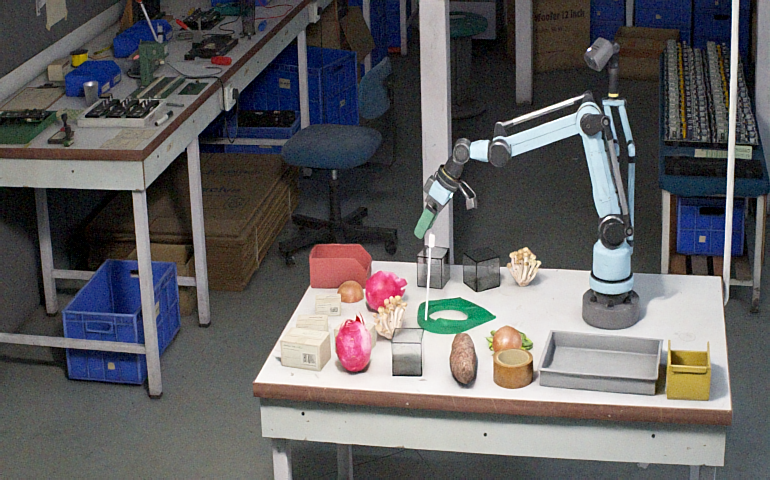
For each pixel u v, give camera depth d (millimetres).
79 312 5102
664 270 5551
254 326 5603
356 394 3264
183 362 5325
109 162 4797
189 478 4538
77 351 5162
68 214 6157
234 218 6052
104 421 4906
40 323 5692
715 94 6208
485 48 9574
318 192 7024
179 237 5910
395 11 9522
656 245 6222
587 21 8964
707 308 3589
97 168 4813
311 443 4730
